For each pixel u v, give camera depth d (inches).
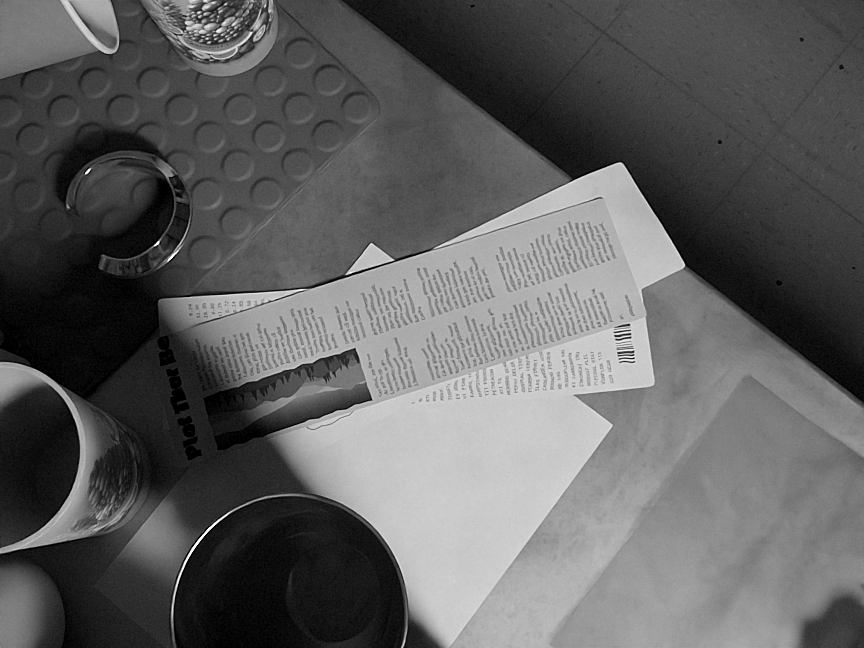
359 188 22.64
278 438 21.49
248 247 22.41
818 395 21.52
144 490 20.96
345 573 20.69
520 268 22.13
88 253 22.26
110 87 23.05
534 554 20.97
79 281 22.14
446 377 21.63
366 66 23.23
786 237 58.87
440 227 22.42
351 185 22.66
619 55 61.36
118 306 22.01
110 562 21.10
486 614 20.74
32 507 20.76
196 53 21.84
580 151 60.17
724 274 58.50
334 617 20.52
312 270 22.28
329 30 23.43
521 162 22.69
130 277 21.69
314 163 22.59
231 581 17.31
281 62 23.09
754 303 58.12
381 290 22.05
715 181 59.64
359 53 23.30
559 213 22.39
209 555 15.84
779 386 21.57
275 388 21.66
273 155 22.64
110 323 21.94
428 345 21.79
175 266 22.17
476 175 22.65
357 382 21.66
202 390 21.70
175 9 19.73
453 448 21.41
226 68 22.60
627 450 21.36
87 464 16.75
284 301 22.08
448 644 20.61
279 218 22.54
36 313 22.01
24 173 22.67
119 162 22.20
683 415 21.49
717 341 21.79
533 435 21.43
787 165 59.75
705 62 61.16
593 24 61.80
